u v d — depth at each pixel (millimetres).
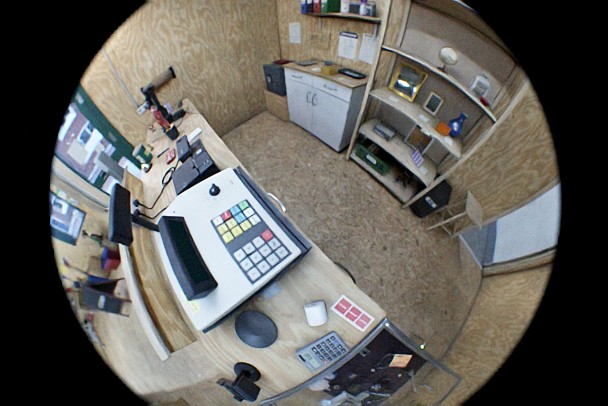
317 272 423
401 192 1393
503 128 326
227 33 808
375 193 1524
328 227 1388
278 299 389
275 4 712
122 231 145
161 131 854
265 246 314
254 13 730
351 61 1024
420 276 1138
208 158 471
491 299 586
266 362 291
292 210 1462
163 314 263
